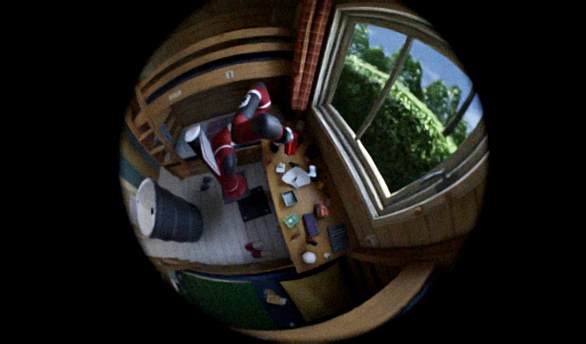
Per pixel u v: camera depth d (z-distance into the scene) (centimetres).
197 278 36.5
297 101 87.9
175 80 44.7
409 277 12.3
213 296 29.9
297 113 117.0
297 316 37.9
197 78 49.1
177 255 57.3
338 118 74.3
